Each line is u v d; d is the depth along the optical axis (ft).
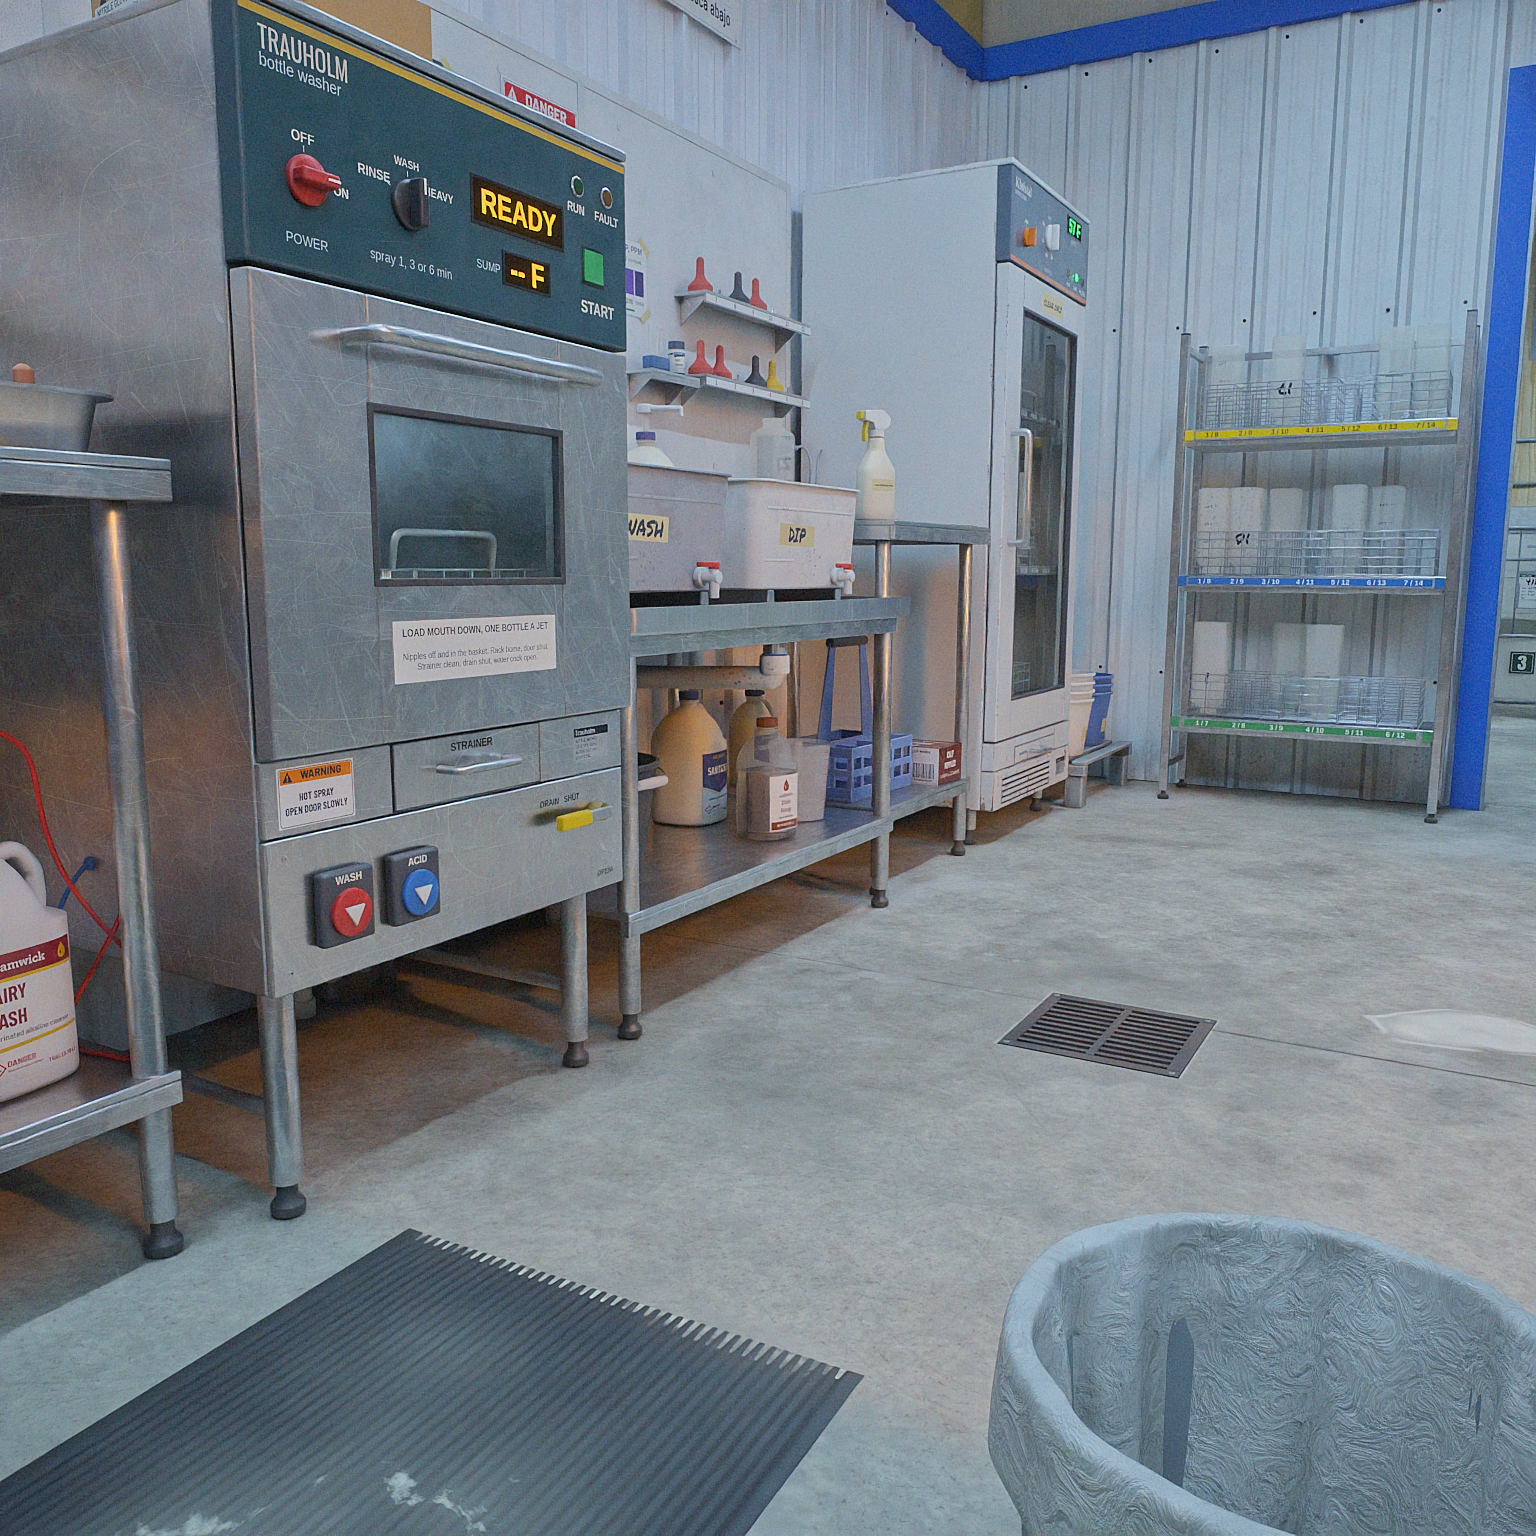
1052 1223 5.087
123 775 4.499
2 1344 4.252
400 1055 6.820
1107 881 10.705
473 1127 5.944
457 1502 3.535
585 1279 4.673
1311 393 14.027
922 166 14.573
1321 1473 2.672
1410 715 13.644
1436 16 13.244
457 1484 3.606
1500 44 12.948
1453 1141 5.822
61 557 5.053
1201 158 14.519
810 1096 6.312
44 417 4.207
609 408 6.069
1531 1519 2.271
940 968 8.351
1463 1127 5.970
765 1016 7.442
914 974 8.225
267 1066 4.976
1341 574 13.515
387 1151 5.694
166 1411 3.903
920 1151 5.717
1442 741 13.114
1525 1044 7.013
